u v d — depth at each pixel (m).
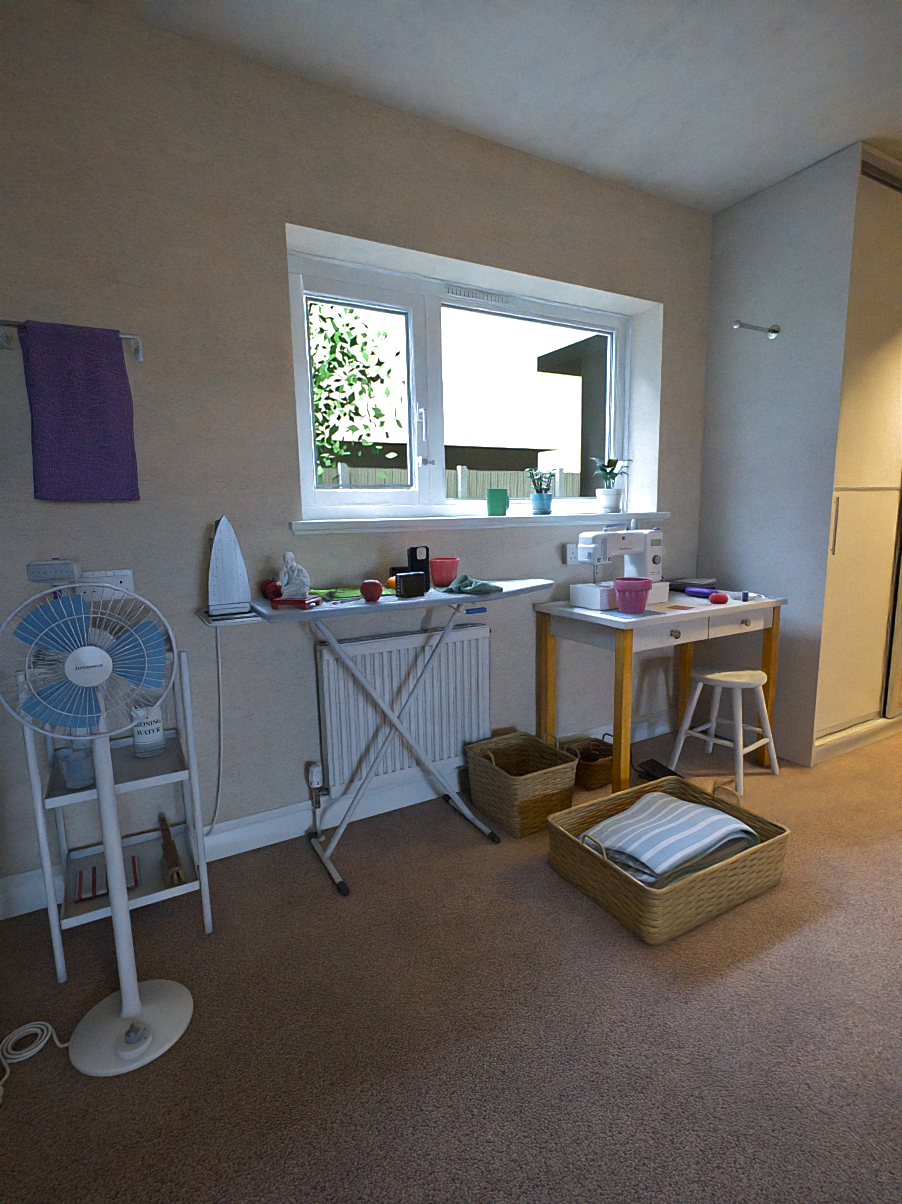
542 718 2.584
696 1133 1.100
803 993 1.411
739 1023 1.332
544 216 2.337
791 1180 1.021
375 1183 1.029
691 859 1.691
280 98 1.828
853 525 2.636
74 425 1.543
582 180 2.401
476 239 2.207
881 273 2.495
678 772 2.601
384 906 1.754
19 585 1.664
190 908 1.763
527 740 2.451
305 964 1.534
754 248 2.616
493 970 1.501
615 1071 1.225
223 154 1.773
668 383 2.776
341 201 1.955
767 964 1.502
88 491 1.578
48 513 1.675
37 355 1.483
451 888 1.832
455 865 1.950
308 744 2.139
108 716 1.814
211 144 1.754
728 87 1.934
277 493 1.974
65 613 1.128
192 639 1.903
